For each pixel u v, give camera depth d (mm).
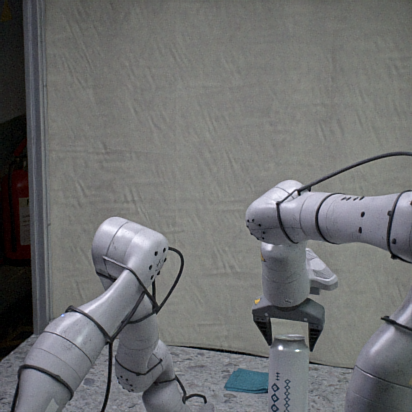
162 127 2784
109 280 1891
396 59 2591
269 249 1760
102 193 2886
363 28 2585
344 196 1584
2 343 4928
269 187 2750
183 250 2857
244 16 2665
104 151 2854
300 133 2696
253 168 2754
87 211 2914
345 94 2633
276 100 2688
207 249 2846
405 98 2609
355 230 1520
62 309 3004
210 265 2856
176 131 2778
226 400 2623
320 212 1595
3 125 4783
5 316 4964
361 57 2603
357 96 2628
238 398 2633
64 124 2867
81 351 1721
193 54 2720
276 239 1690
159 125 2785
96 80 2813
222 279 2857
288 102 2681
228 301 2868
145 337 1970
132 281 1783
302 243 1755
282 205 1659
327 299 2776
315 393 2663
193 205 2822
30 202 2892
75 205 2918
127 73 2776
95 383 2704
